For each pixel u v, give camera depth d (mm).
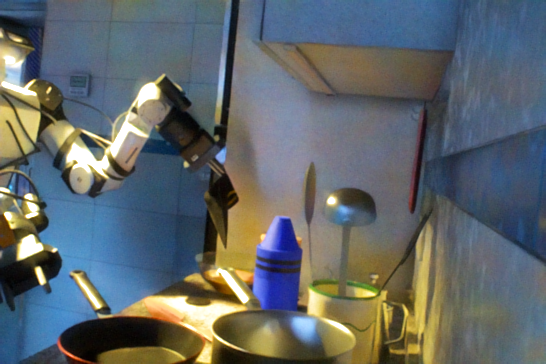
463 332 422
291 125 1467
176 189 2215
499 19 398
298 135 1463
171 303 1214
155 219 2239
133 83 2253
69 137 1346
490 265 341
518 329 250
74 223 2331
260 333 755
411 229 1397
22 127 1200
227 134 1510
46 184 2362
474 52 541
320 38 842
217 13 2161
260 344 756
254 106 1491
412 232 1397
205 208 2186
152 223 2243
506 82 347
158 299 1235
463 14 698
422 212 1277
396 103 1401
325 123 1445
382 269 1416
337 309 816
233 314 728
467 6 653
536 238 236
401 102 1398
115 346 781
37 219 895
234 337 730
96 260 2309
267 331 757
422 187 1389
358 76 1120
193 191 2197
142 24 2239
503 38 373
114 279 2290
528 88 281
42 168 2365
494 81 397
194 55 2187
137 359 741
